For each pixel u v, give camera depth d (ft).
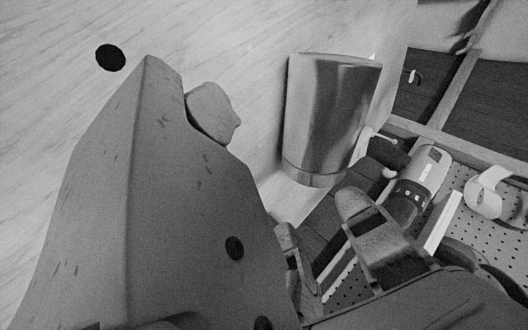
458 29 2.602
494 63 2.485
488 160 1.581
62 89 0.316
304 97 0.596
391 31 1.183
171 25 0.396
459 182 1.506
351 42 0.919
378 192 1.953
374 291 0.201
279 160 1.000
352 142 0.677
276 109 0.789
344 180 2.165
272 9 0.543
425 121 2.282
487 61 2.556
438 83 2.602
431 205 1.486
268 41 0.596
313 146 0.674
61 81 0.309
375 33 1.044
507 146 1.733
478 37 2.454
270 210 1.222
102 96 0.372
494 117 1.977
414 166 0.952
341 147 0.666
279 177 1.089
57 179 0.375
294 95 0.630
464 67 2.428
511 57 2.367
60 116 0.333
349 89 0.530
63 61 0.298
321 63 0.507
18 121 0.291
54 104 0.317
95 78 0.347
